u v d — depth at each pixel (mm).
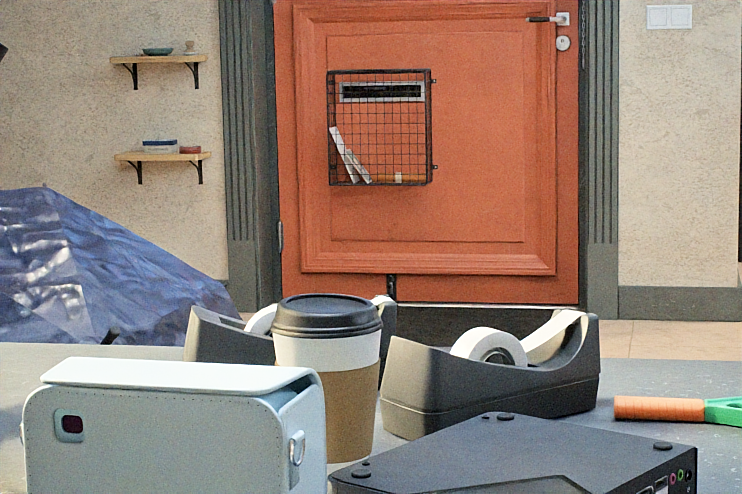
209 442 559
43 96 5394
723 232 4960
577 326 1006
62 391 574
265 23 5349
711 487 835
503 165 5257
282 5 5325
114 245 2731
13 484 870
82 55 5336
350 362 829
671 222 4991
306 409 577
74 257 2585
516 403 959
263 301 5376
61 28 5337
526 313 5167
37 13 5347
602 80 4941
